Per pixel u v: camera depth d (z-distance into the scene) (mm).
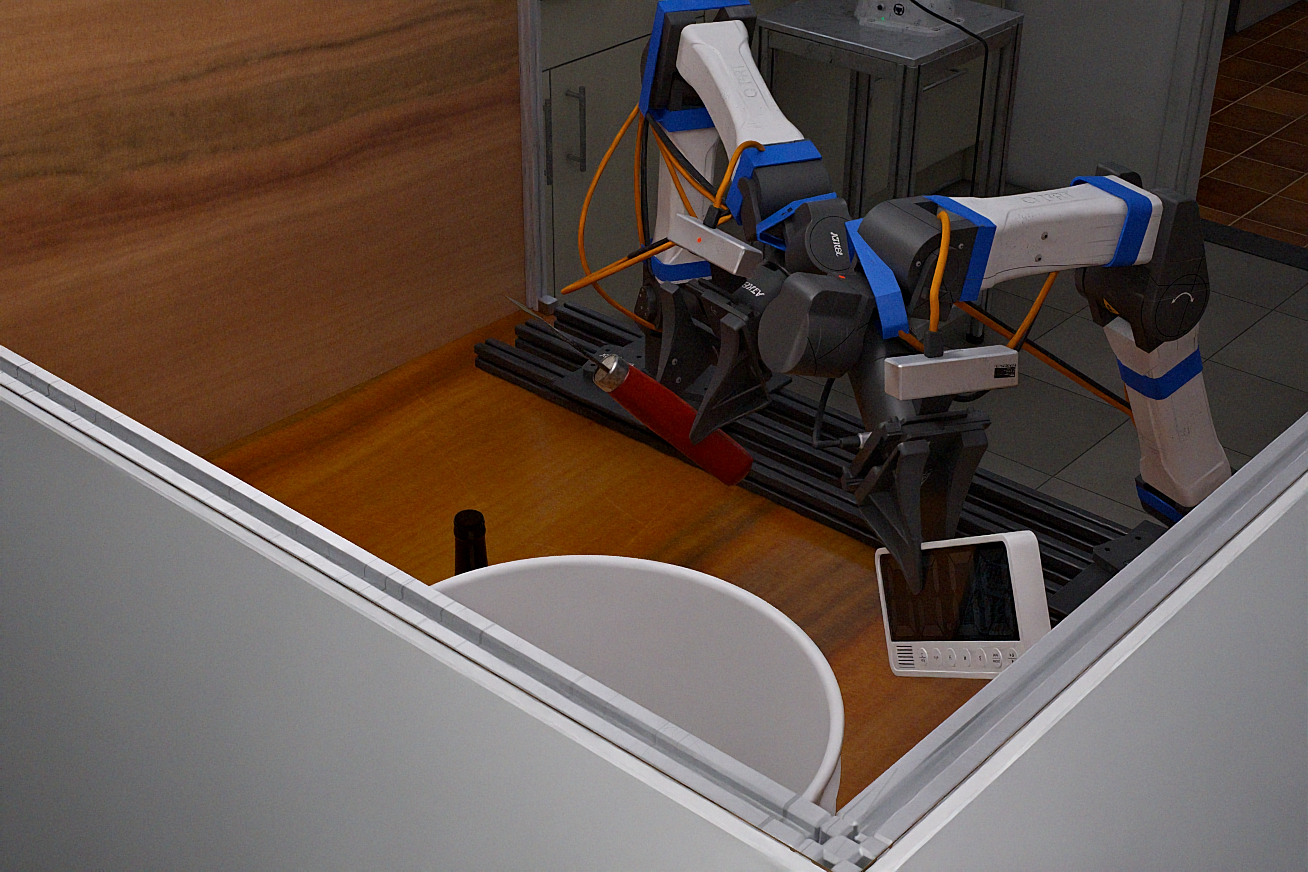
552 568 1161
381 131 2022
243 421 2014
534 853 583
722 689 1170
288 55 1887
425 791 615
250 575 639
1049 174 4748
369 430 2037
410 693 597
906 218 1310
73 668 775
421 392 2115
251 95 1869
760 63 3674
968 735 552
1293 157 5020
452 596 1141
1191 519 652
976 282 1326
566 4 3363
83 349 1818
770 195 1620
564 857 572
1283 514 658
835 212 1562
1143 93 4482
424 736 601
